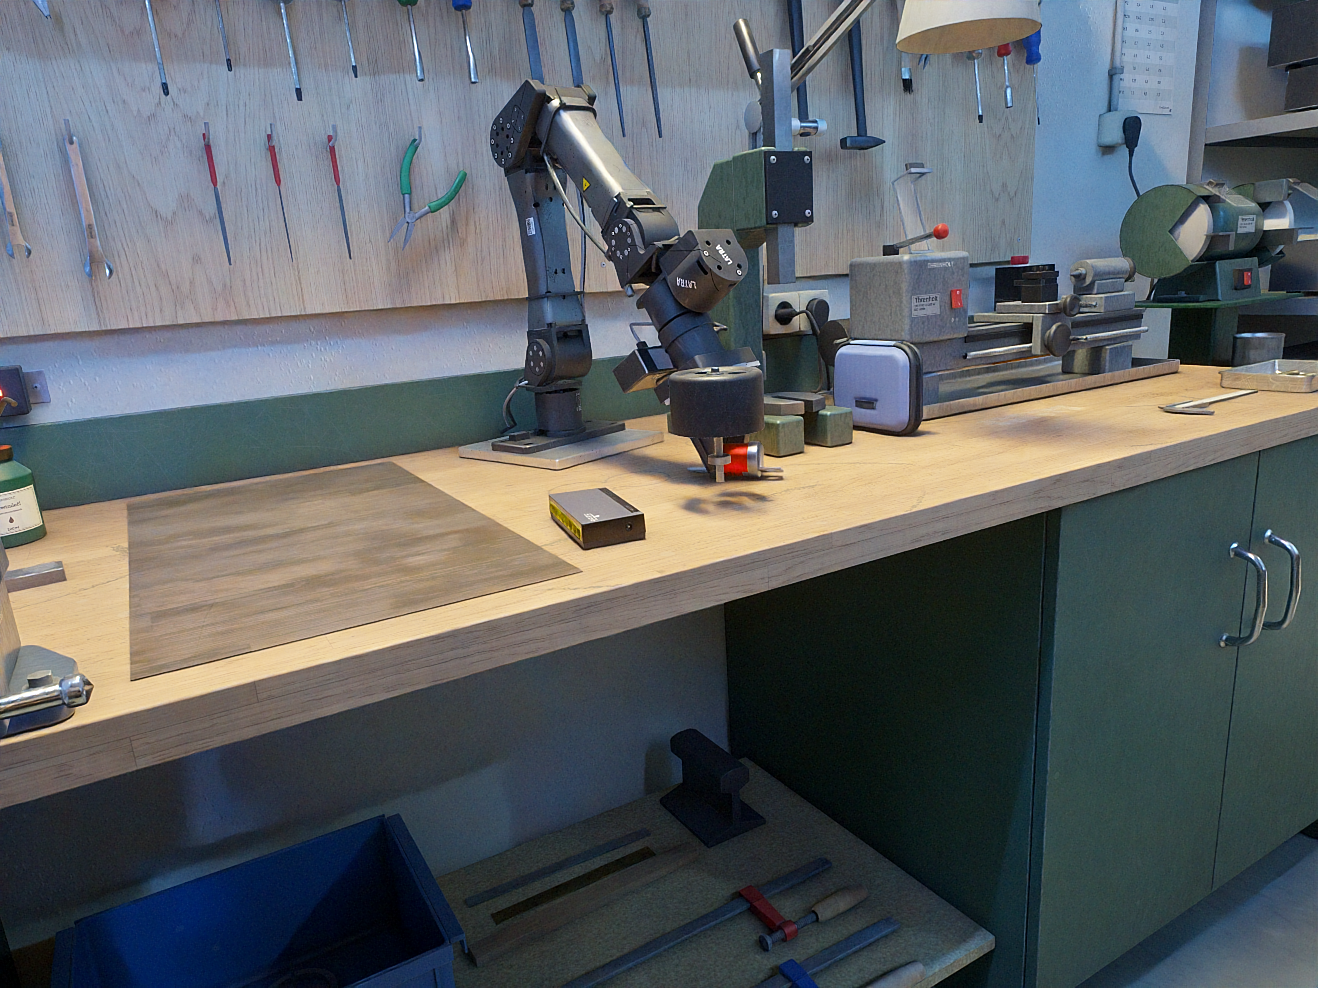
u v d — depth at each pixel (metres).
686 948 1.171
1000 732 1.088
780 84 1.019
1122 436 1.052
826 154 1.508
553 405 1.159
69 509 1.040
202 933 1.119
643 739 1.572
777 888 1.253
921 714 1.203
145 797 1.174
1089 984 1.270
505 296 1.271
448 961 0.970
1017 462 0.959
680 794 1.487
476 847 1.442
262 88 1.070
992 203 1.729
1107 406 1.251
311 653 0.574
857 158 1.543
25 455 1.023
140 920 1.078
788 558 0.741
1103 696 1.068
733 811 1.381
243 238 1.090
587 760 1.520
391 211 1.171
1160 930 1.361
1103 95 1.865
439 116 1.179
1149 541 1.055
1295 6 1.869
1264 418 1.100
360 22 1.110
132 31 0.996
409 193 1.148
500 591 0.664
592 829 1.437
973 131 1.668
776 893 1.250
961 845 1.182
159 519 0.957
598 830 1.433
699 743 1.447
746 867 1.321
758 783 1.534
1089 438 1.053
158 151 1.029
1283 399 1.215
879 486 0.897
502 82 1.212
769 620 1.477
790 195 1.043
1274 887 1.434
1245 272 1.723
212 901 1.117
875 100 1.539
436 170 1.190
